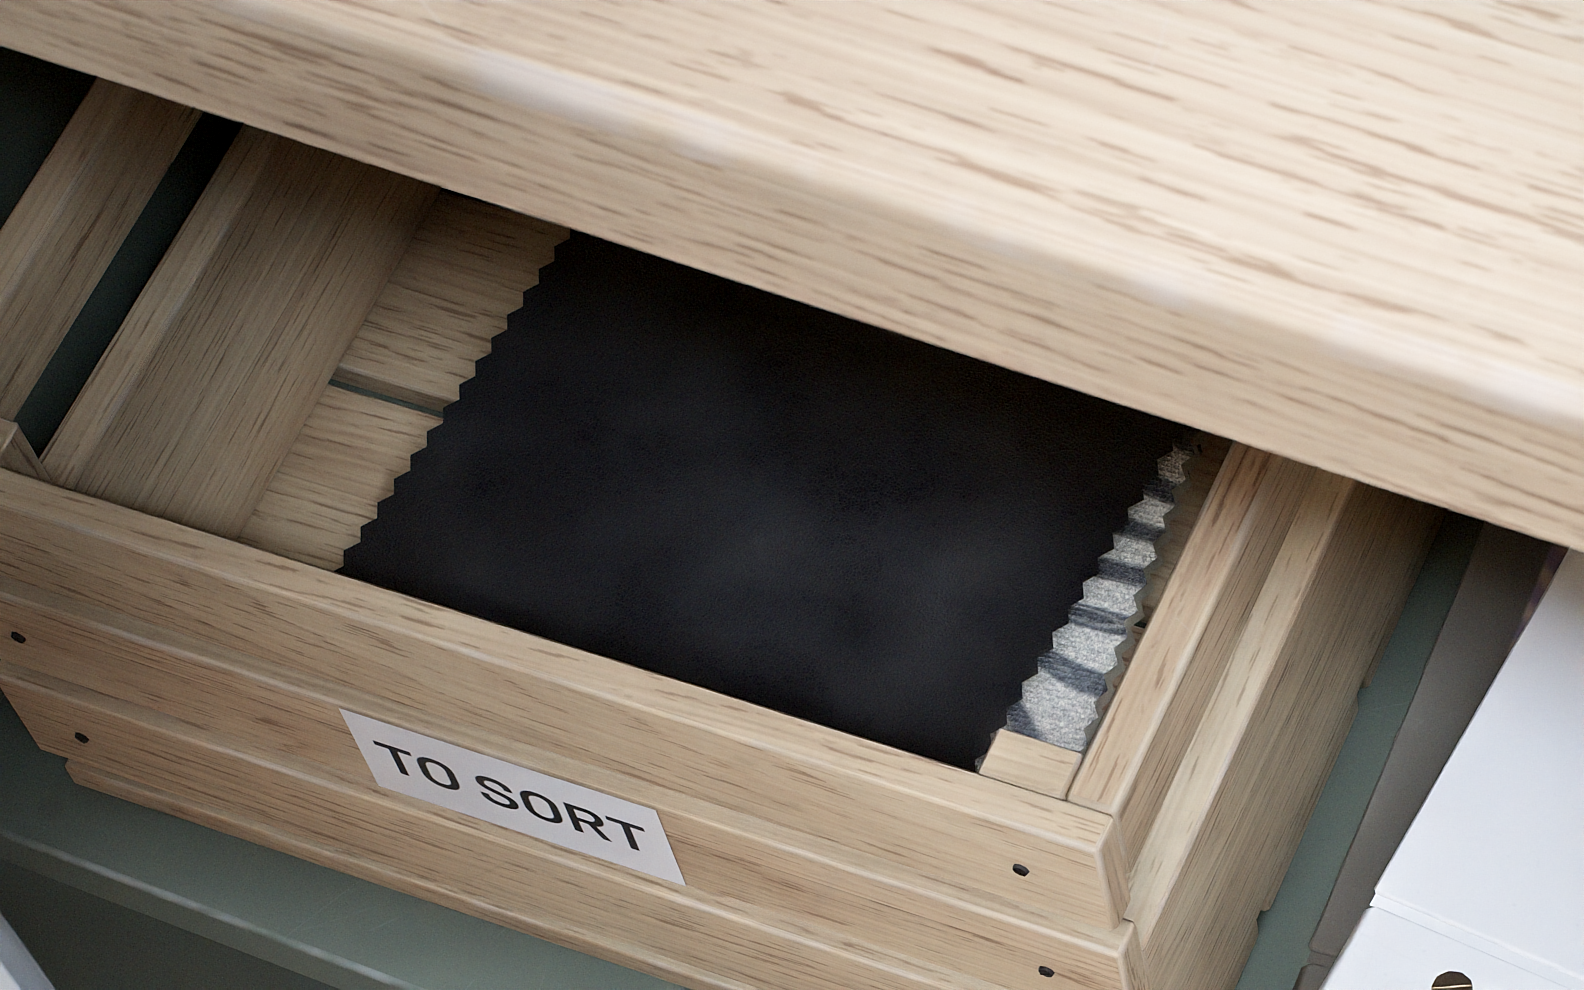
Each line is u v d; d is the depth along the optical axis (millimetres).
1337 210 526
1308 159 530
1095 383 551
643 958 1139
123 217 1102
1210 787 1041
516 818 1075
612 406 1195
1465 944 981
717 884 1061
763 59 546
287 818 1142
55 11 584
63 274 1084
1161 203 529
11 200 1133
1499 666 1060
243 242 1164
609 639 1159
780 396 1191
